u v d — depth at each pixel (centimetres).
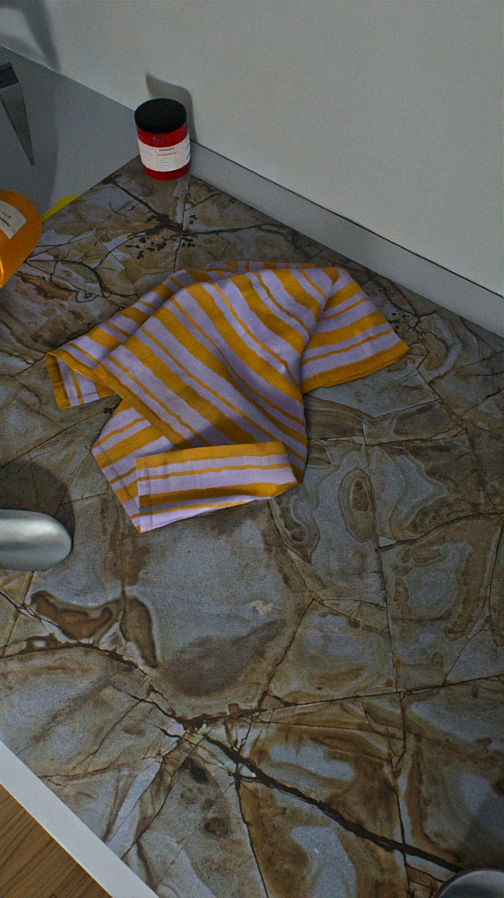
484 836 60.4
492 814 61.3
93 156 109.0
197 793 62.6
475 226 88.4
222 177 106.0
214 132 106.4
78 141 110.9
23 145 95.4
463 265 93.3
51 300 93.3
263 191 104.2
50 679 67.9
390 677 67.4
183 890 58.8
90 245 98.5
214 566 73.5
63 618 71.0
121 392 83.5
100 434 81.6
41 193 104.8
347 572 72.9
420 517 76.0
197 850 60.3
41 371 87.2
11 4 116.9
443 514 76.1
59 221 101.1
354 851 60.1
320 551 74.1
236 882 59.0
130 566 73.7
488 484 77.9
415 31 77.5
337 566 73.2
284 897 58.4
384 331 88.5
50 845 134.2
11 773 64.0
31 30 118.0
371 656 68.4
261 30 89.8
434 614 70.5
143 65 106.9
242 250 97.5
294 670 67.9
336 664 68.1
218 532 75.5
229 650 69.0
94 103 116.0
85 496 78.1
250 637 69.6
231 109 101.4
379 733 64.8
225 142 106.3
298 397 82.1
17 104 92.5
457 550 73.9
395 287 93.4
